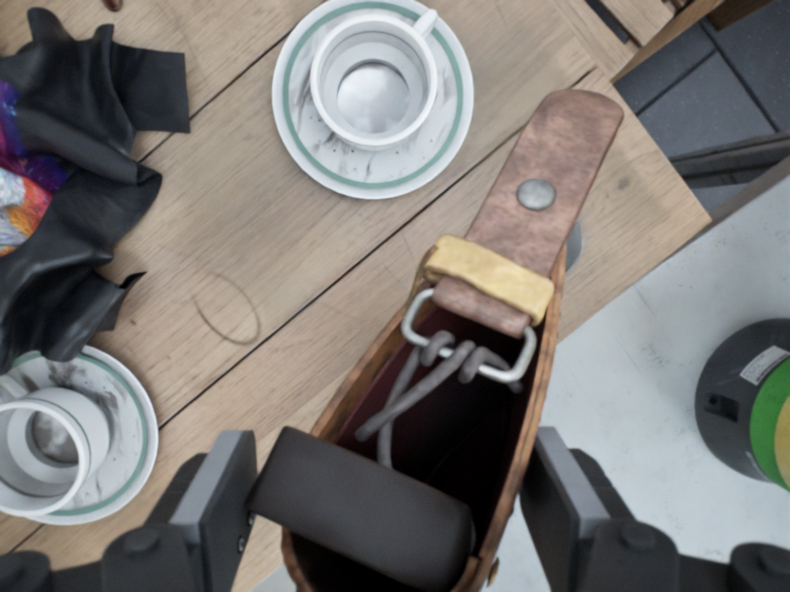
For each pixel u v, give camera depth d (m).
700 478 0.562
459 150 0.433
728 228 0.534
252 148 0.429
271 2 0.417
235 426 0.453
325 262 0.440
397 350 0.149
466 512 0.120
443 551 0.115
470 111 0.410
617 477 0.560
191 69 0.421
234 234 0.436
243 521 0.125
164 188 0.430
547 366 0.125
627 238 0.444
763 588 0.082
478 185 0.436
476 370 0.122
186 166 0.429
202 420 0.452
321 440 0.126
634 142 0.436
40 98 0.367
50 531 0.459
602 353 0.545
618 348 0.545
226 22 0.418
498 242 0.138
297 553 0.121
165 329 0.443
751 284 0.541
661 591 0.082
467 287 0.132
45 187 0.403
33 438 0.437
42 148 0.371
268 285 0.441
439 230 0.440
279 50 0.421
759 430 0.477
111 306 0.388
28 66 0.352
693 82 1.158
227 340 0.445
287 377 0.450
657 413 0.553
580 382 0.548
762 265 0.539
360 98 0.417
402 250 0.441
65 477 0.428
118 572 0.087
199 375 0.448
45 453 0.440
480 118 0.431
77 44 0.402
